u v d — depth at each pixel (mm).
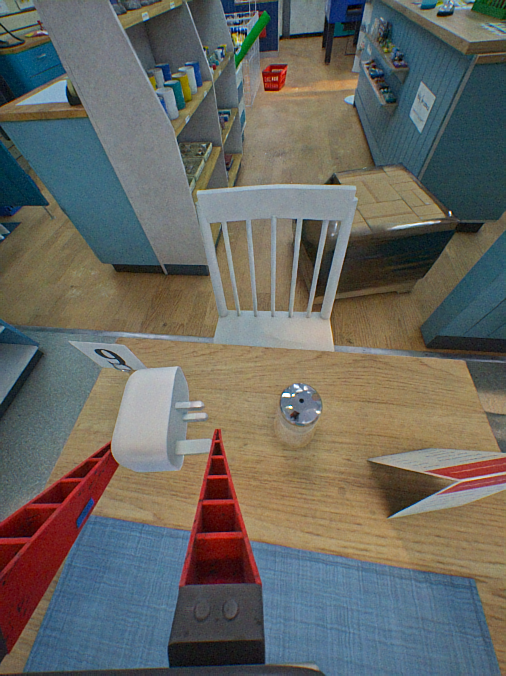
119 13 928
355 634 285
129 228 1452
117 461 137
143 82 900
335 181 1437
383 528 337
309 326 865
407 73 1681
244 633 66
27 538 92
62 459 416
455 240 1710
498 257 875
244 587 76
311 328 860
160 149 1076
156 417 142
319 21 5826
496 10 1264
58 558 102
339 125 2957
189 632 66
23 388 1323
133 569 331
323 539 335
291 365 480
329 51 4366
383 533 334
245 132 3051
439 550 321
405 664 271
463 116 1234
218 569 95
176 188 1211
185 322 1488
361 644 281
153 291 1652
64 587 326
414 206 1201
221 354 504
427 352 1264
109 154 1118
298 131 2948
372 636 284
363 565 317
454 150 1352
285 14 6085
